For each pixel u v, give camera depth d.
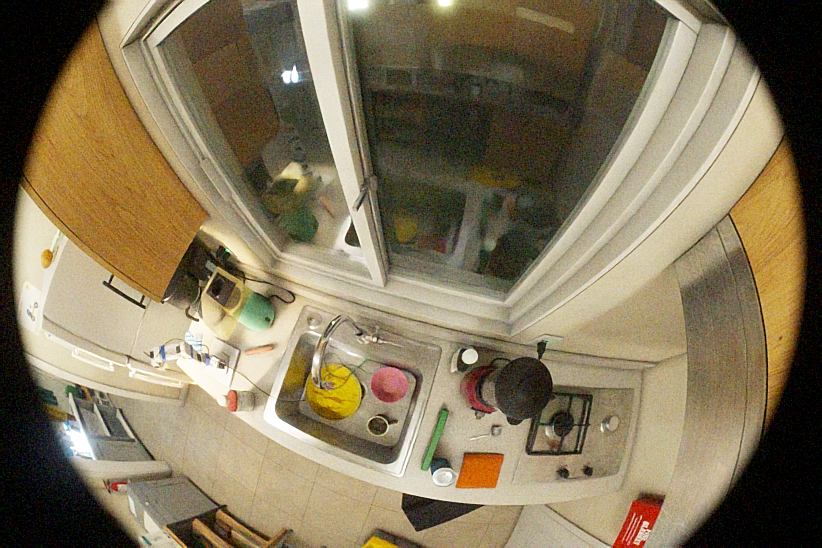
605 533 0.287
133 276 0.335
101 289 0.366
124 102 0.179
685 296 0.181
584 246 0.354
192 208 0.510
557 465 0.571
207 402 1.378
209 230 0.717
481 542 0.853
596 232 0.319
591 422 0.639
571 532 0.464
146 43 0.118
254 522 0.836
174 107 0.274
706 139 0.089
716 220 0.128
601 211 0.309
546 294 0.500
